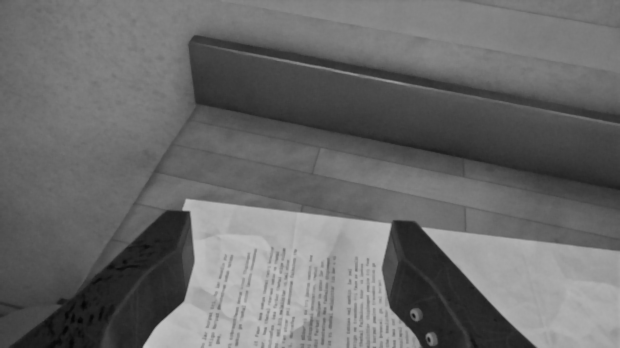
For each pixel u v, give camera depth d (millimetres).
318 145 493
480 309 134
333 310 361
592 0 379
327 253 397
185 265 157
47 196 778
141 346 142
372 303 368
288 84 476
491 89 456
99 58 537
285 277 378
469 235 424
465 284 142
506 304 377
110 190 725
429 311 144
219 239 398
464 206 449
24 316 848
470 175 480
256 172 458
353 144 499
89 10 492
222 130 497
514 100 442
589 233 438
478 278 392
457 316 131
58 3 495
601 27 391
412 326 155
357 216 429
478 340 124
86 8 491
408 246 155
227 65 476
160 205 420
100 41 519
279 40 469
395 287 157
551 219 447
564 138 451
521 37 412
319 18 442
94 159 677
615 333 367
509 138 465
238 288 367
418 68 457
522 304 378
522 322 367
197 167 456
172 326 341
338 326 352
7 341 807
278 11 446
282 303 361
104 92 575
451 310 133
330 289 373
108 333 120
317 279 379
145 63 528
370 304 367
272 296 365
